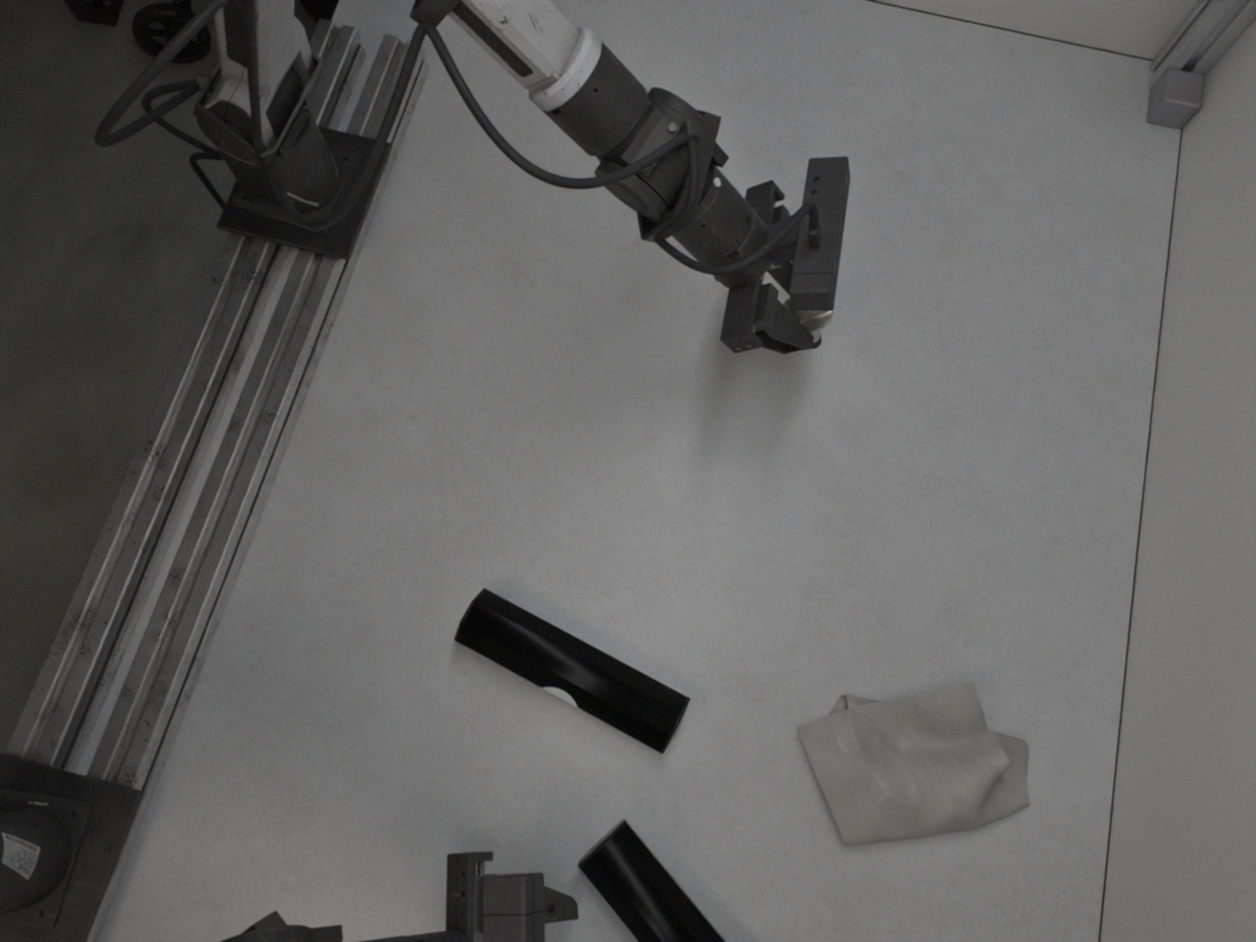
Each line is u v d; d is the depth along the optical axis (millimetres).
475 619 770
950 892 764
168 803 773
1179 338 869
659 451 866
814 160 717
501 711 798
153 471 817
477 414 873
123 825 724
